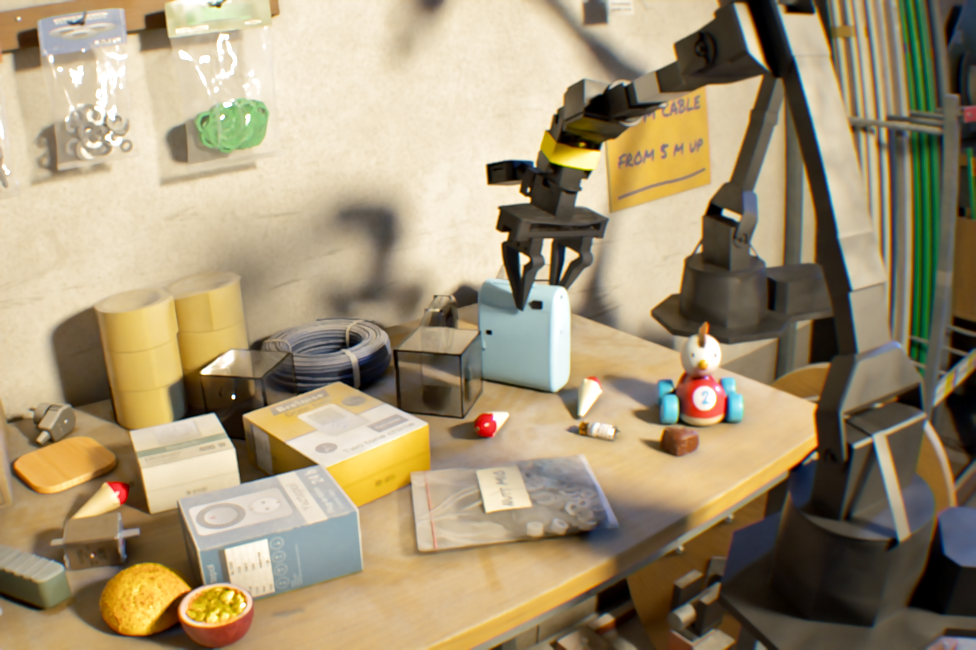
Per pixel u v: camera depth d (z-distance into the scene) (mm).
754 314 992
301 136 1111
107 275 1045
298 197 1128
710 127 1444
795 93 478
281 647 559
